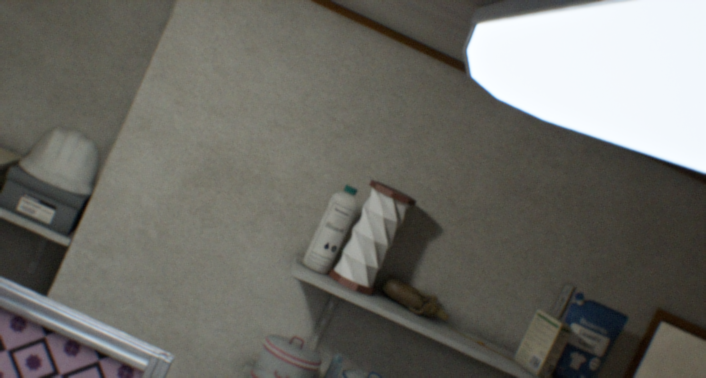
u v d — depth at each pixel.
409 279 3.435
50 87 3.682
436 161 3.402
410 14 2.287
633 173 3.414
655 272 3.444
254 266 3.425
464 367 3.464
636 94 0.680
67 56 3.673
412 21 2.496
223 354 3.449
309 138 3.390
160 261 3.419
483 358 3.212
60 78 3.680
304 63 3.368
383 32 3.354
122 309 3.431
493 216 3.421
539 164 3.407
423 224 3.420
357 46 3.366
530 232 3.427
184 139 3.385
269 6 3.350
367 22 3.350
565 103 0.948
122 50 3.674
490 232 3.425
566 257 3.436
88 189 3.509
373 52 3.368
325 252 3.270
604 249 3.435
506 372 3.468
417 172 3.404
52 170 3.454
